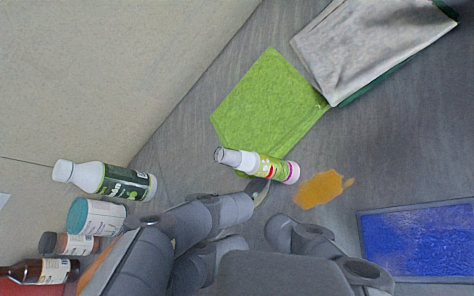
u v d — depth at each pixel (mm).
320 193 341
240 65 498
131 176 530
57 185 635
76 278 678
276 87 420
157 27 476
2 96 465
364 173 315
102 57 478
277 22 466
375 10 348
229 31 527
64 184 640
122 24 454
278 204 375
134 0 436
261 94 436
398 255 263
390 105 316
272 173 336
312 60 384
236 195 145
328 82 353
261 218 387
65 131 549
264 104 427
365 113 331
